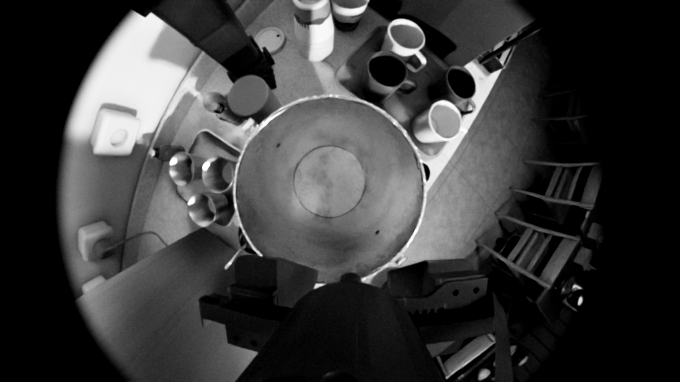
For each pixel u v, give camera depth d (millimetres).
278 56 353
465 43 259
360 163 400
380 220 302
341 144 370
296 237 306
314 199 414
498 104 1190
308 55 336
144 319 154
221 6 102
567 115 834
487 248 1261
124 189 309
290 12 328
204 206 382
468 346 797
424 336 67
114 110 193
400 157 234
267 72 291
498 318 51
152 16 148
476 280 72
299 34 272
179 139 382
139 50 171
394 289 136
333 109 215
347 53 354
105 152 195
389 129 209
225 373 173
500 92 1167
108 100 173
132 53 163
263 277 99
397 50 286
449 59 329
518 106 1185
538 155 1272
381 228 286
